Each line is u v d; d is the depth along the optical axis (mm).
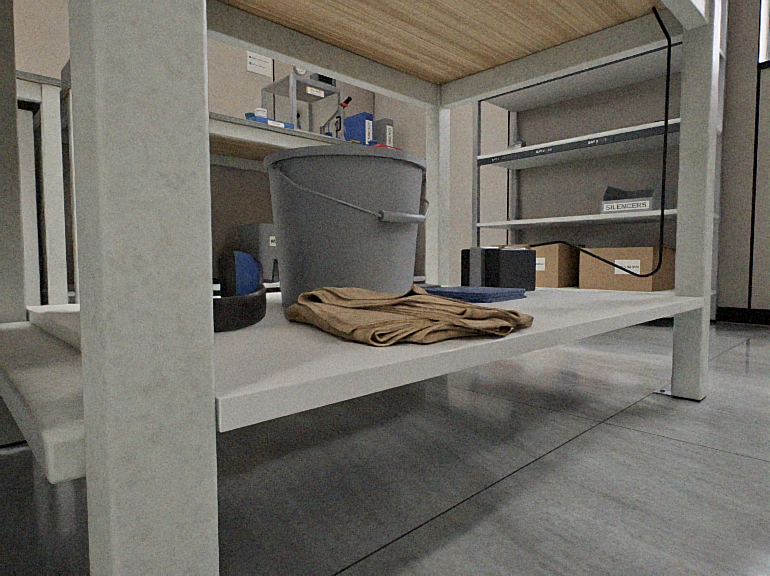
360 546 454
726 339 1618
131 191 213
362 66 1141
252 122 2165
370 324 417
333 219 642
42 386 339
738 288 2038
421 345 397
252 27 944
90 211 218
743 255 2021
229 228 2862
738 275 2037
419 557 437
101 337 213
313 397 286
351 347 389
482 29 1010
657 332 1777
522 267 1044
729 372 1147
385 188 653
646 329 1854
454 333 422
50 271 1669
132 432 217
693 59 889
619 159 2364
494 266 991
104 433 216
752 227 1997
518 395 958
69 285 2160
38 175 2212
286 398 273
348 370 308
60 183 1679
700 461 643
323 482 585
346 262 650
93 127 208
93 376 226
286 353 364
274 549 450
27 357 441
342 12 939
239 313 477
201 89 233
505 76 1182
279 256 706
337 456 662
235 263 567
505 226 2476
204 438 241
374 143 2873
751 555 439
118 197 210
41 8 2196
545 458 654
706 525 488
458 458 655
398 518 503
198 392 238
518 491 561
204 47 233
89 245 222
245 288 560
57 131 1667
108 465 214
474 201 2474
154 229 220
